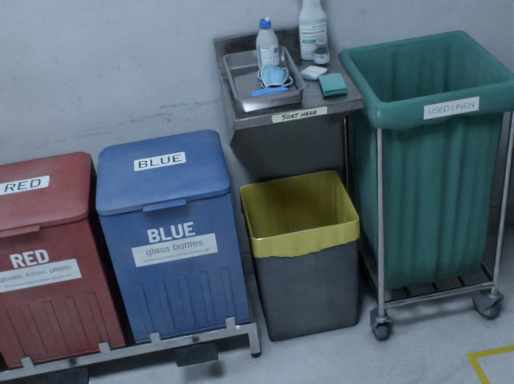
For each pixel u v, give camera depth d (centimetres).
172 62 212.5
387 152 192.0
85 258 197.5
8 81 207.7
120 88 214.5
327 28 214.3
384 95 220.4
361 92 191.8
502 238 212.0
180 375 227.4
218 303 214.8
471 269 222.9
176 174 196.6
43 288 201.1
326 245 213.1
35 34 201.2
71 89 212.1
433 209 204.6
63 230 191.2
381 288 215.6
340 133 235.8
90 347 216.5
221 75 205.0
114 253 198.2
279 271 216.7
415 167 196.2
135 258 200.3
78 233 192.5
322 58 201.2
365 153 213.6
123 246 197.3
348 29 215.5
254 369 226.1
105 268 205.5
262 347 233.5
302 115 183.3
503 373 213.9
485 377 213.3
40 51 204.2
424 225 208.8
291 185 235.2
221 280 209.9
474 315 234.9
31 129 217.3
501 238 211.9
